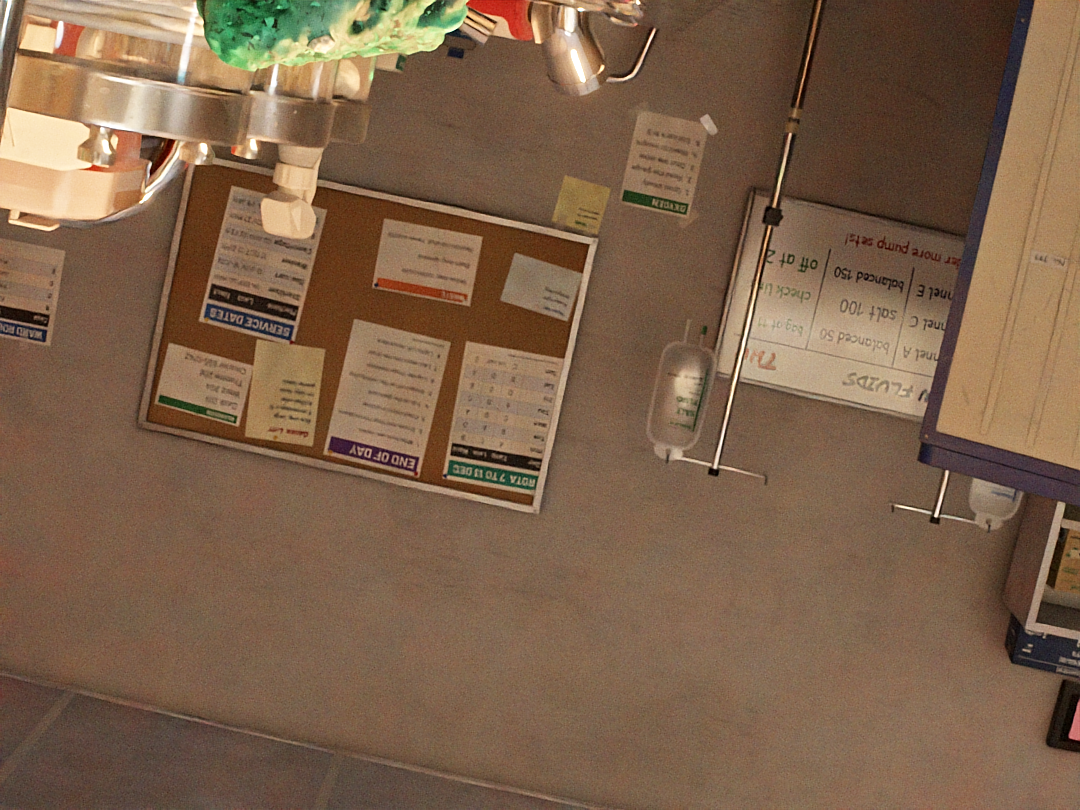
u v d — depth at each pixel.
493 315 4.379
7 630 4.522
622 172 4.340
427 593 4.484
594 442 4.426
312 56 0.343
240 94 0.775
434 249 4.359
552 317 4.376
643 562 4.461
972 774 4.514
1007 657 4.473
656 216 4.351
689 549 4.455
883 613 4.465
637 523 4.449
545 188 4.349
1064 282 2.950
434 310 4.381
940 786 4.520
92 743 4.239
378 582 4.483
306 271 4.374
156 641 4.516
